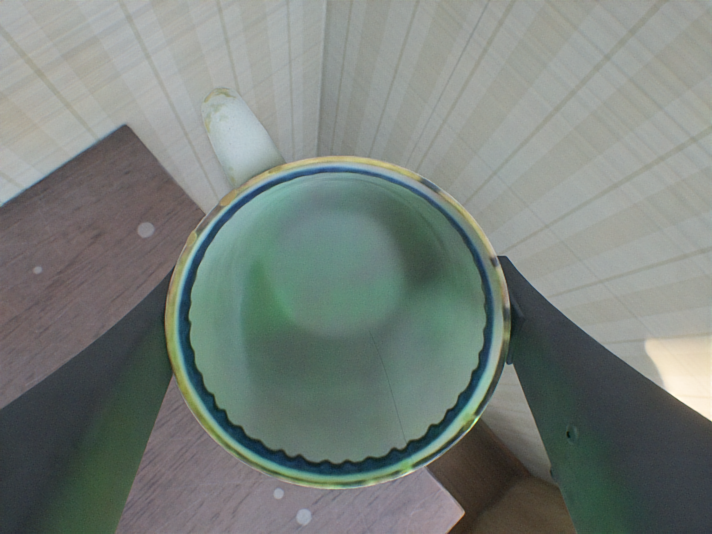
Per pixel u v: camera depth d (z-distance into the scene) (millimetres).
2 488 53
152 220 354
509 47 308
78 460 58
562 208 374
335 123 608
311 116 618
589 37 261
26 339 325
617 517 56
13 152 317
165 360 84
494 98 351
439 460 1099
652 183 292
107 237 347
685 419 62
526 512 955
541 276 467
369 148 578
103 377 69
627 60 253
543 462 920
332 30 463
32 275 335
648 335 397
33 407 64
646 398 66
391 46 406
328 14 449
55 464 57
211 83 412
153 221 354
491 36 314
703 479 55
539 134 339
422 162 499
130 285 341
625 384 68
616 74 263
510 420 902
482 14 307
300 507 318
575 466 66
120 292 339
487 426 1070
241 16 372
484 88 352
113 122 363
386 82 450
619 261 364
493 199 442
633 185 305
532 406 80
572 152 326
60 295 334
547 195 378
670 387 422
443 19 337
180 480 314
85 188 354
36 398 66
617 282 382
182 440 320
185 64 369
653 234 319
